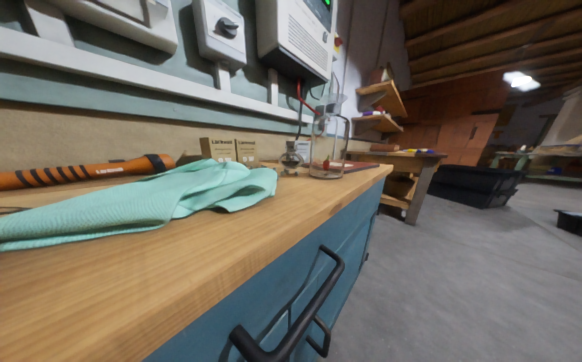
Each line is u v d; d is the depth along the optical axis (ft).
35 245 0.258
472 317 1.545
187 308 0.195
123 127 0.984
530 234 3.075
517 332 1.424
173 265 0.229
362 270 2.115
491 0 4.387
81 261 0.235
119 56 0.869
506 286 1.899
